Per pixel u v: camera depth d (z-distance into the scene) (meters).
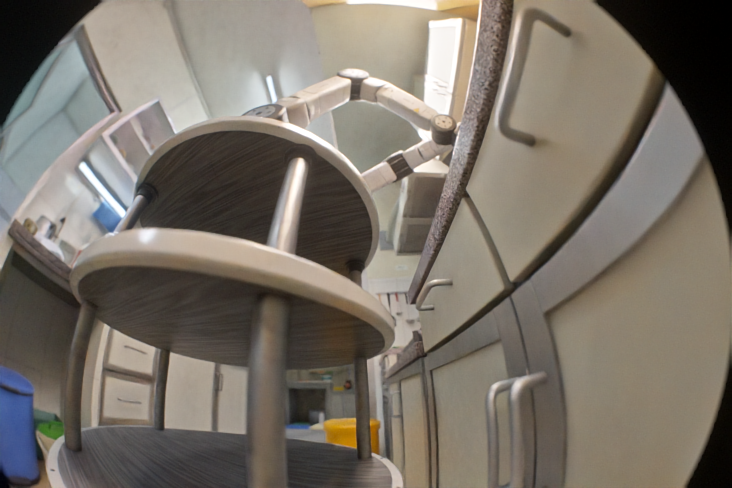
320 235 0.422
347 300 0.179
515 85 0.062
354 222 0.392
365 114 1.276
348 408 3.228
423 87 0.727
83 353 0.130
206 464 0.223
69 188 0.392
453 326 0.311
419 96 0.813
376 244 0.455
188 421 0.879
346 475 0.253
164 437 0.283
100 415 0.365
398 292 2.020
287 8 0.655
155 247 0.103
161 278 0.125
